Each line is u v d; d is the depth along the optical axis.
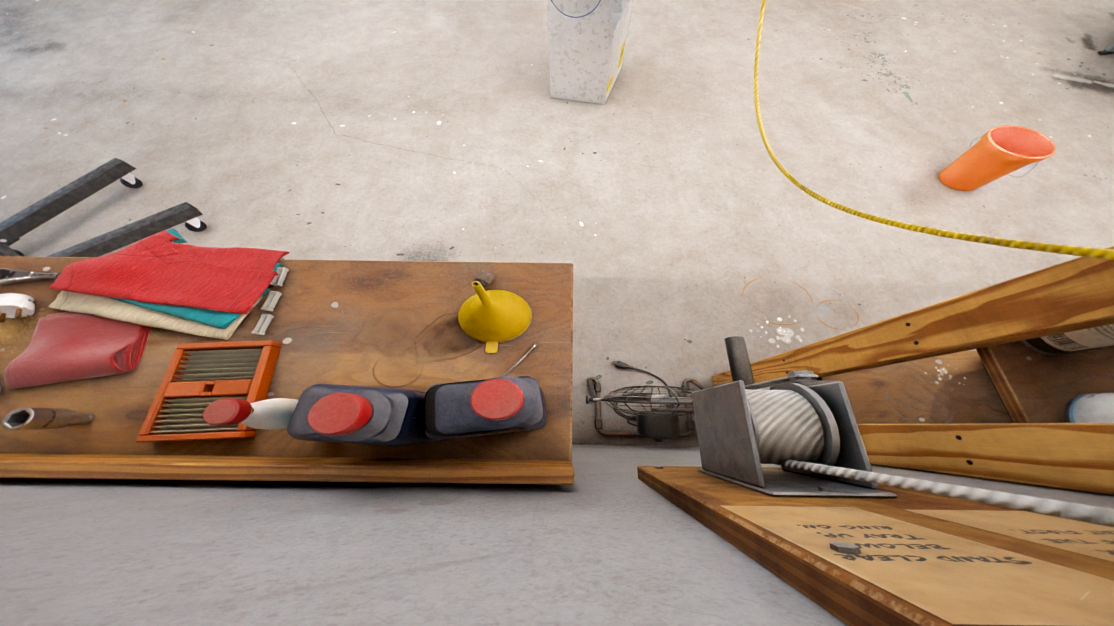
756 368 1.067
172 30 2.455
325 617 0.127
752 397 0.342
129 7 2.586
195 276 0.553
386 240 1.673
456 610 0.132
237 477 0.363
